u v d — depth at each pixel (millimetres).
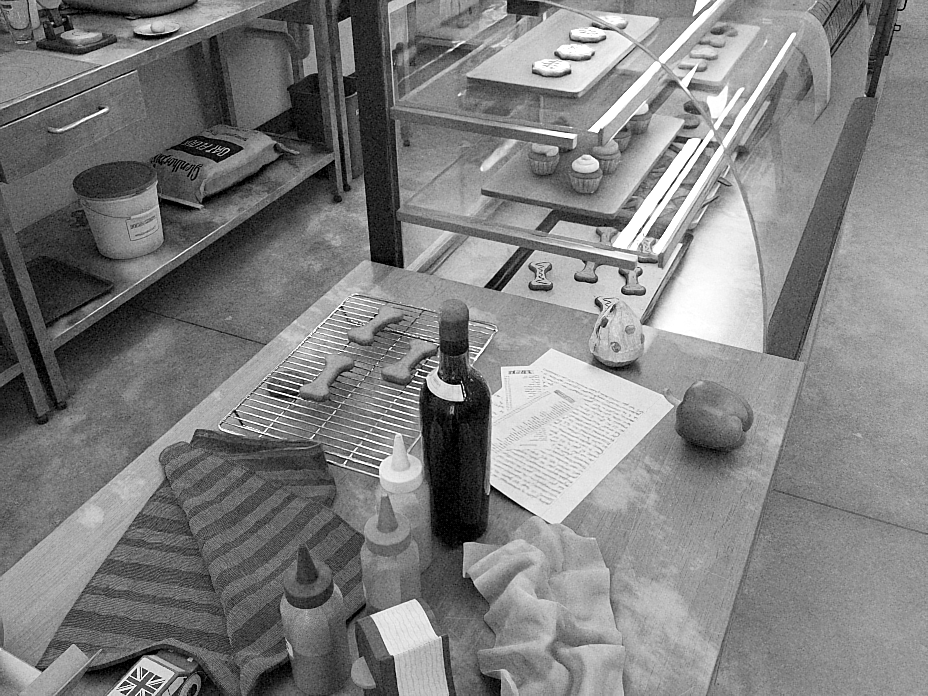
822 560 2197
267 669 875
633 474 1140
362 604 972
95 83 2490
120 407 2719
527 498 1106
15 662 856
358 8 1372
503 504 1100
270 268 3391
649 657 920
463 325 899
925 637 2012
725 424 1118
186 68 3778
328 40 3483
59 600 989
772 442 1186
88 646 934
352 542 1045
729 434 1120
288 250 3503
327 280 3314
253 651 914
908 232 3560
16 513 2361
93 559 1036
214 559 1005
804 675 1937
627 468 1149
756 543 2110
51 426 2650
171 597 985
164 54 2694
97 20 2884
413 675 758
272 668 880
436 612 969
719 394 1134
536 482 1129
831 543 2241
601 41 1646
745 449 1176
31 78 2421
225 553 1015
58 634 947
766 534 2268
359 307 1469
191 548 1042
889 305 3128
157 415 2686
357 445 1148
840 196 1944
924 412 2652
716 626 950
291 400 1272
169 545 1046
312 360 1350
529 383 1295
